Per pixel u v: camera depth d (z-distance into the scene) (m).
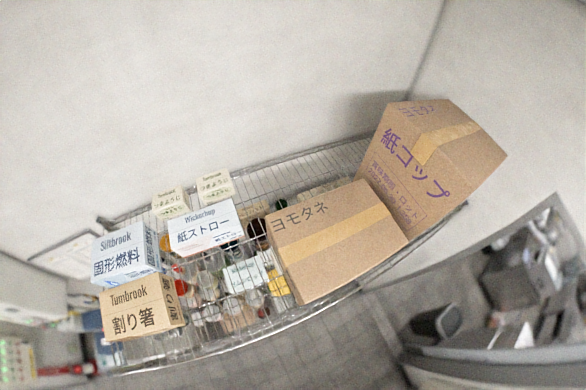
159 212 0.576
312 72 0.529
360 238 0.458
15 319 0.346
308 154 0.844
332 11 0.376
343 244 0.450
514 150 0.401
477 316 1.707
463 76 0.486
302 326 1.841
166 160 0.560
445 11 0.396
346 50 0.496
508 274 1.459
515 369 0.407
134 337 0.366
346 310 1.929
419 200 0.427
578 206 0.190
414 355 1.444
